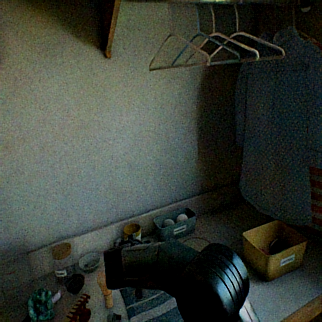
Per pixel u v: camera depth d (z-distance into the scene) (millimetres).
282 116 1000
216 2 831
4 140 899
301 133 944
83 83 978
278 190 1071
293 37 909
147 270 420
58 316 852
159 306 847
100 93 1013
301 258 945
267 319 778
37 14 869
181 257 385
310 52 859
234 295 337
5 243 967
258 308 816
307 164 936
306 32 1041
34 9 863
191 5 1111
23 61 878
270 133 1059
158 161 1191
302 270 946
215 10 1167
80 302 897
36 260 1012
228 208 1399
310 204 961
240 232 1191
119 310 853
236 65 1281
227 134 1343
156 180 1206
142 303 866
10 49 855
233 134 1361
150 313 826
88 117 1011
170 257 392
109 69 1010
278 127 1026
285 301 831
